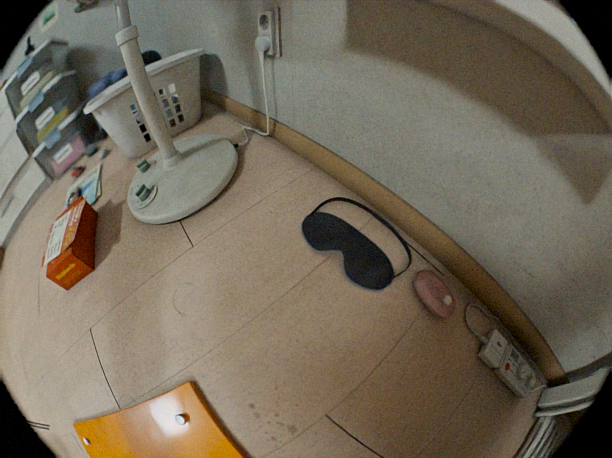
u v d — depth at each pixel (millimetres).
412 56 187
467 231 273
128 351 238
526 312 207
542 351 163
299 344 275
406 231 380
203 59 609
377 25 186
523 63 80
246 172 482
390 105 265
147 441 135
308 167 490
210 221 400
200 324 285
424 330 277
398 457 152
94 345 225
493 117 155
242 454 161
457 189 255
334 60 279
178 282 324
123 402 175
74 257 261
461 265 303
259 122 573
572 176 87
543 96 81
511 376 171
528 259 186
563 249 124
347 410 214
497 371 195
